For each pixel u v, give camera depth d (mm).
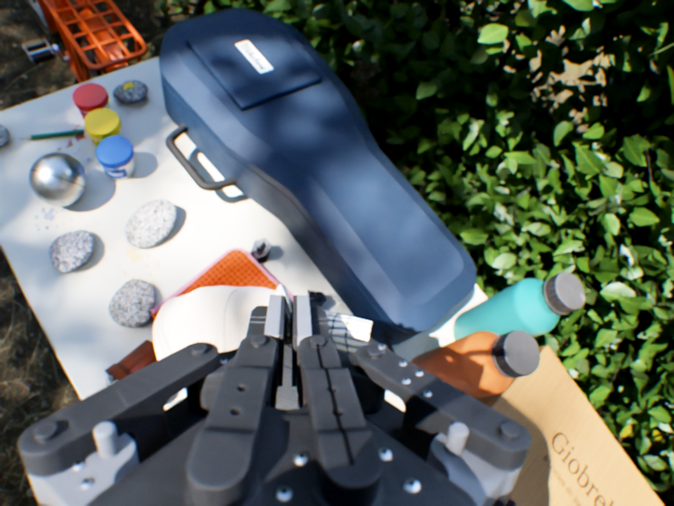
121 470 85
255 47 552
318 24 871
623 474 479
